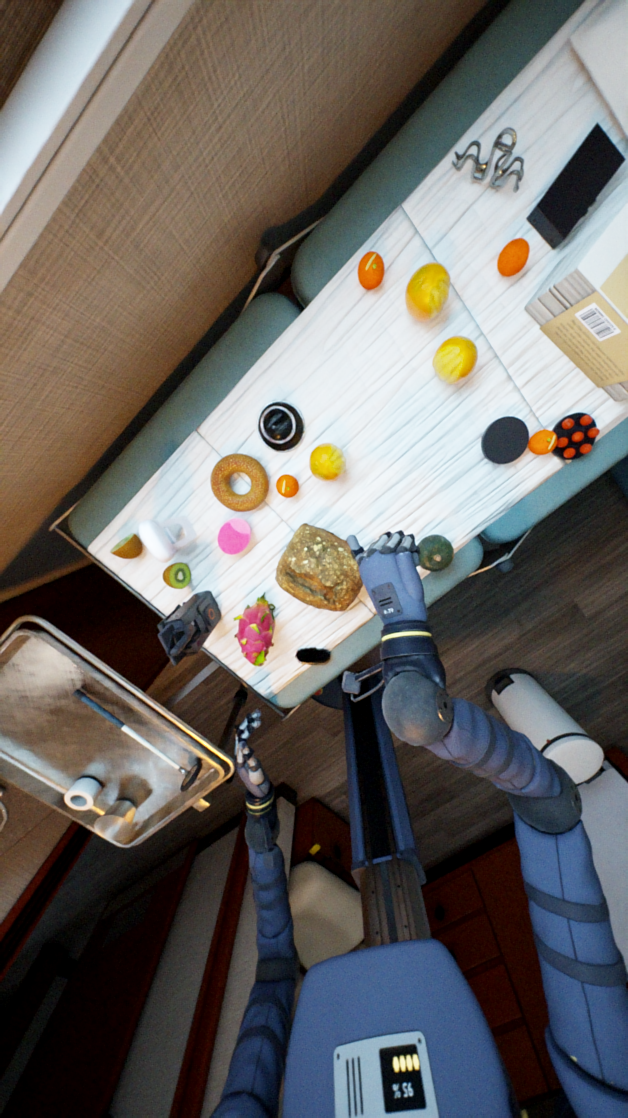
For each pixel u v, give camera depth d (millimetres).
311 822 1779
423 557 561
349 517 582
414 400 523
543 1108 1223
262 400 520
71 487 640
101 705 556
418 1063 370
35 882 1007
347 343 498
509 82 411
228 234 433
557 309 447
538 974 1467
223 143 334
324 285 476
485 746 332
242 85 305
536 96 414
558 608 1546
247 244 475
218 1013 1152
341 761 1834
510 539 609
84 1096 1245
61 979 2325
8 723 566
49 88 199
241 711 1712
